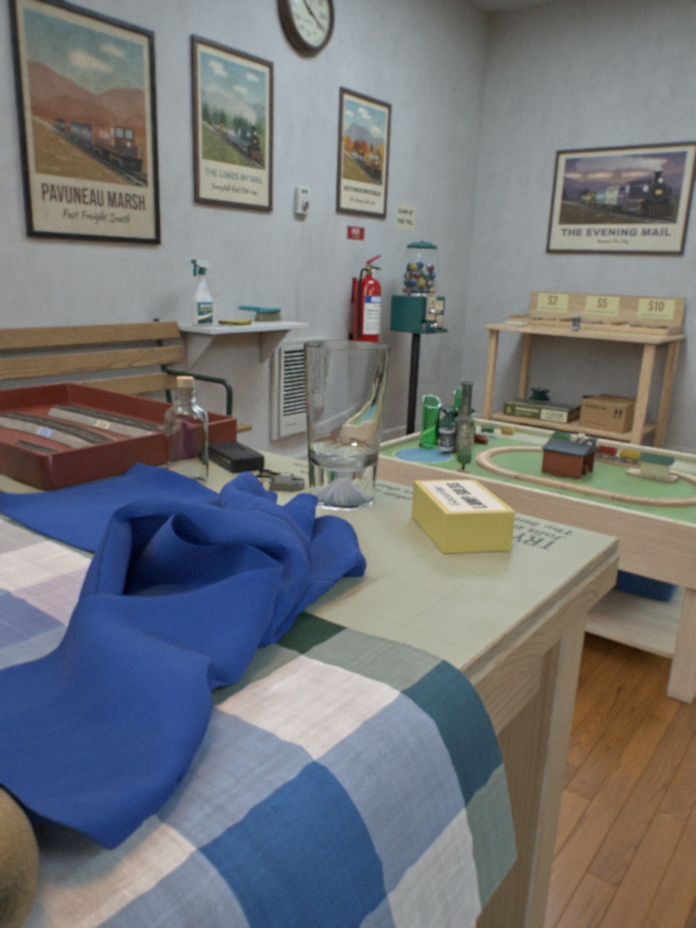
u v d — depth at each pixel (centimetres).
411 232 429.5
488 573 50.4
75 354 260.9
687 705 184.9
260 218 330.8
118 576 37.7
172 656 32.5
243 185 318.2
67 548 51.7
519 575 50.3
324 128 353.1
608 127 422.6
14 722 31.6
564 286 456.1
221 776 28.7
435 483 60.1
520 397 479.4
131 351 279.4
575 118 432.9
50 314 258.9
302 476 72.1
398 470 224.7
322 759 30.1
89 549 51.1
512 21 444.7
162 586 42.0
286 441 375.3
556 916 122.5
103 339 269.9
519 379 477.4
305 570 41.8
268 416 360.7
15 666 35.4
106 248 271.5
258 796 27.8
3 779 28.3
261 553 39.8
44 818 22.9
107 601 35.5
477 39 446.4
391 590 47.2
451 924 32.7
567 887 128.4
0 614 41.9
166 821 26.4
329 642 40.0
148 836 25.7
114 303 278.8
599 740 169.6
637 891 128.1
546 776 59.9
